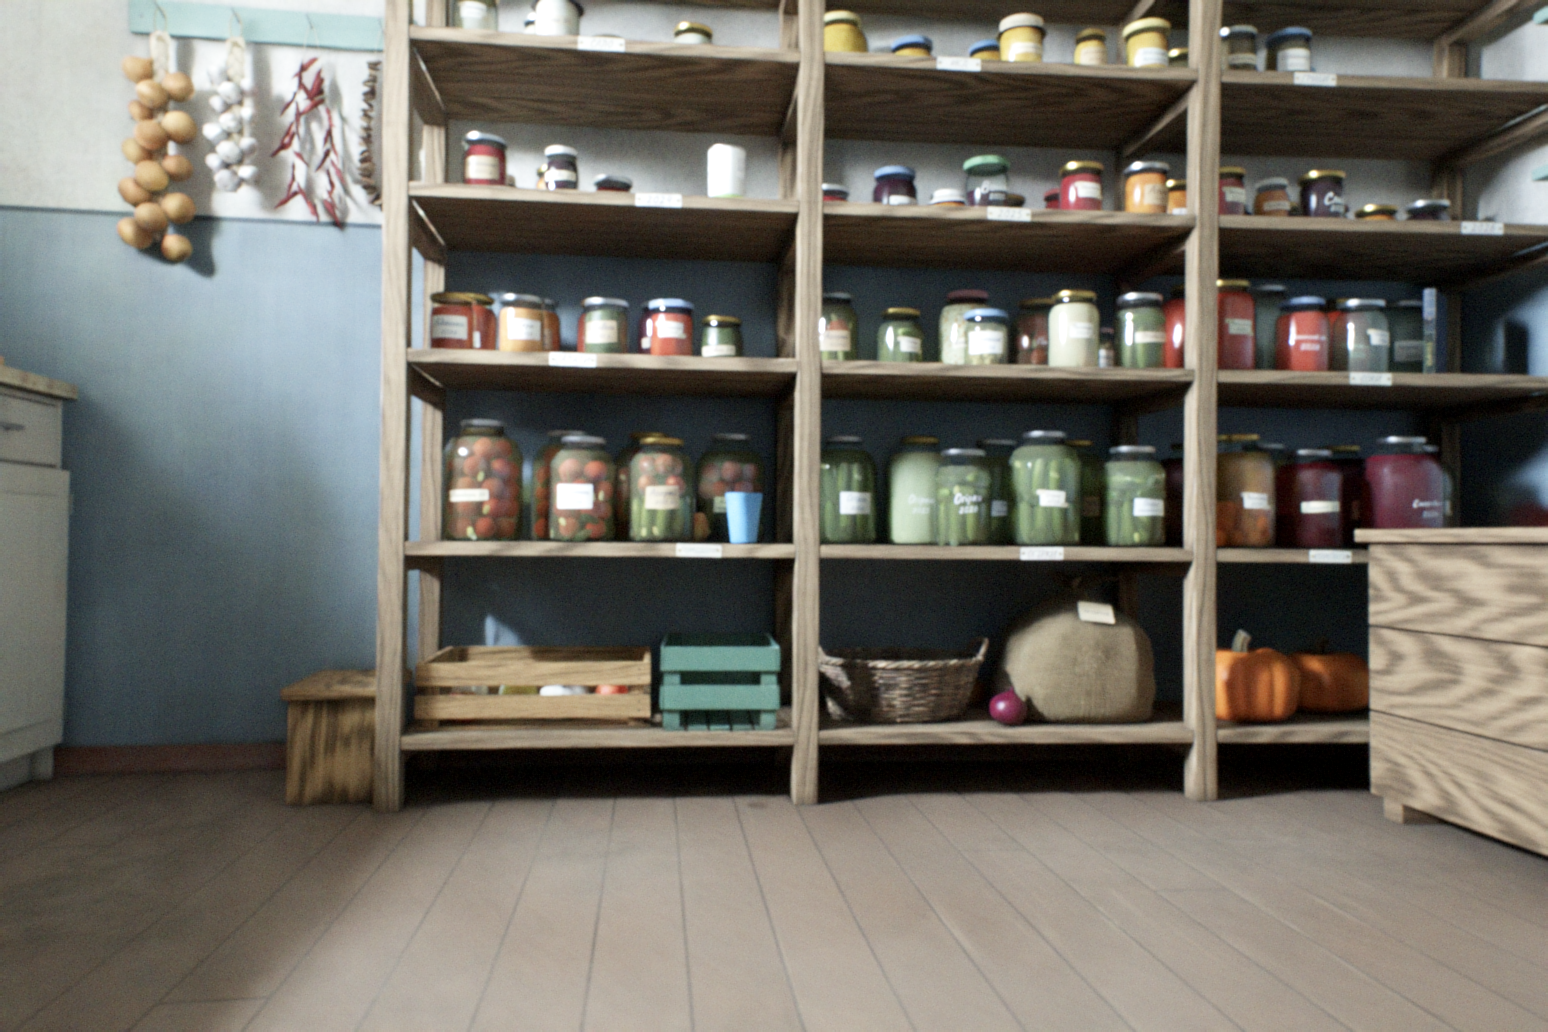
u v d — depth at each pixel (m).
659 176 2.548
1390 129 2.501
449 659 2.365
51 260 2.410
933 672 2.207
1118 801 2.194
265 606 2.441
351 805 2.104
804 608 2.131
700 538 2.293
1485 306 2.665
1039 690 2.244
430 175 2.421
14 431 2.187
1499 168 2.635
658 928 1.451
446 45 2.104
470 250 2.462
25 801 2.143
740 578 2.550
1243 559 2.226
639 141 2.544
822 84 2.153
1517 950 1.435
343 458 2.464
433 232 2.303
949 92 2.292
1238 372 2.232
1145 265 2.453
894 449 2.593
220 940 1.410
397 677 2.050
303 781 2.104
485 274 2.503
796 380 2.163
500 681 2.104
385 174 2.065
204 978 1.291
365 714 2.123
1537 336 2.513
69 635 2.400
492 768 2.441
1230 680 2.288
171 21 2.425
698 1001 1.226
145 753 2.401
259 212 2.455
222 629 2.431
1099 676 2.242
